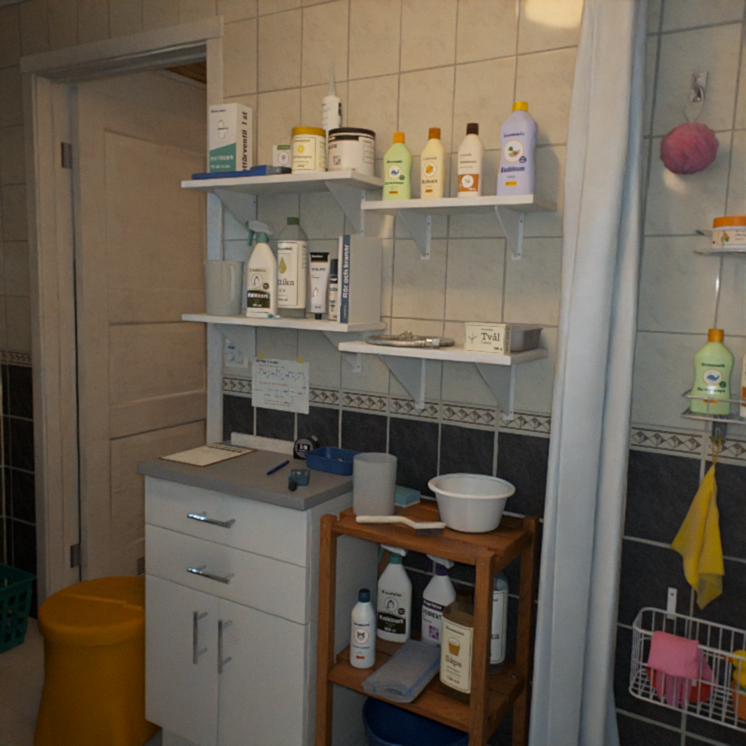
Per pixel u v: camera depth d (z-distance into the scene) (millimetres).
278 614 1708
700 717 1429
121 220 2811
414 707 1559
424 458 1845
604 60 1385
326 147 1849
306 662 1690
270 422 2101
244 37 2025
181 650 1893
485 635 1454
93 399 2759
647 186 1513
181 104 3431
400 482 1889
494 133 1673
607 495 1457
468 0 1679
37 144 2532
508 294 1690
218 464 1893
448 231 1755
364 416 1929
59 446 2701
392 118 1807
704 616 1529
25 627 2612
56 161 2580
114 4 2278
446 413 1801
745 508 1470
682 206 1481
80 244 2662
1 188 2665
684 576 1543
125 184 2815
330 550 1642
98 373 2769
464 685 1563
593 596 1497
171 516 1869
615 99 1364
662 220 1503
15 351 2711
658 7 1474
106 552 2879
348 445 1964
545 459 1678
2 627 2532
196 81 3482
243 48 2031
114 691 1979
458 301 1757
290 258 1879
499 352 1476
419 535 1570
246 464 1901
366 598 1692
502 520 1690
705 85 1439
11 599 2864
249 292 1966
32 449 2710
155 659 1949
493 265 1702
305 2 1910
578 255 1419
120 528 2938
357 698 1912
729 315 1454
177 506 1855
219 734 1845
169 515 1873
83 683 1956
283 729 1730
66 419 2703
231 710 1816
